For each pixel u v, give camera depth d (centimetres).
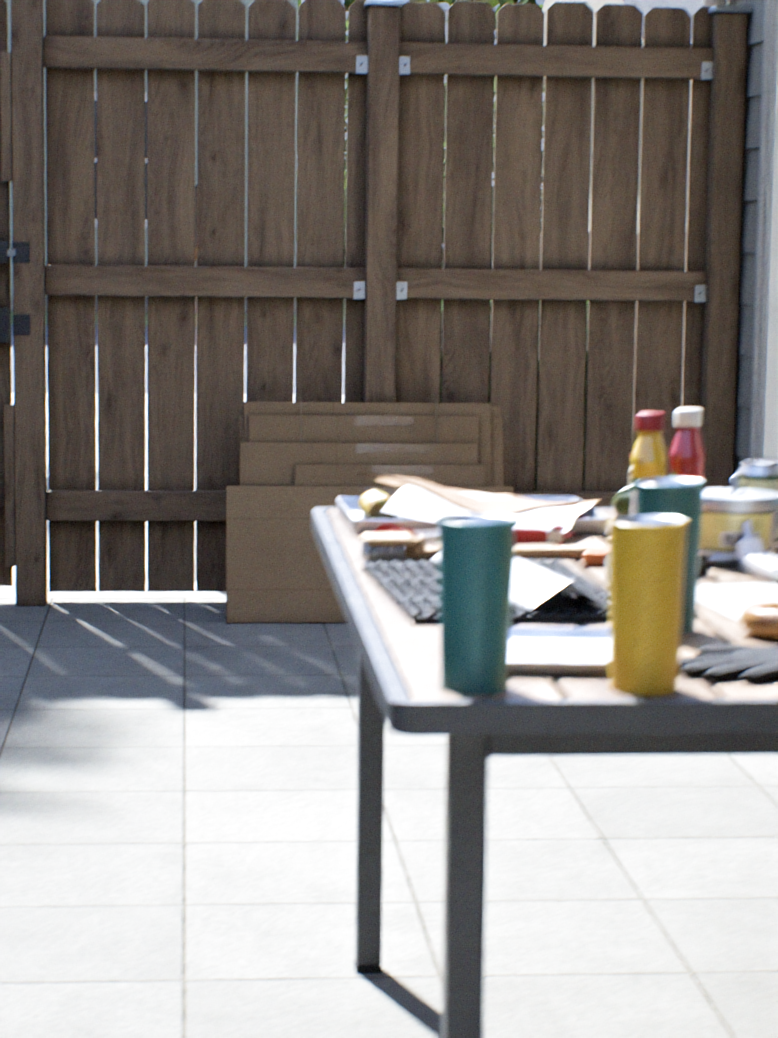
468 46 698.9
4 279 695.7
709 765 515.5
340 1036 345.0
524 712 230.7
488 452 700.9
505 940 391.0
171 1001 359.1
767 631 264.8
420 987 367.0
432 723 230.1
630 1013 356.4
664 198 714.0
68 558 713.5
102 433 709.3
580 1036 346.2
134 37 694.4
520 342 716.2
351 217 706.8
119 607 706.1
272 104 700.3
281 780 497.3
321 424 696.2
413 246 709.6
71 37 689.0
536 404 737.4
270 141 701.7
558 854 443.3
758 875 431.0
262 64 694.6
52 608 702.9
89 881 421.8
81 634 661.4
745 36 700.9
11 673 605.8
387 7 691.0
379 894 371.7
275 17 696.9
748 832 460.6
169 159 700.0
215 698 578.5
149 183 700.5
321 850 443.9
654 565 233.2
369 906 371.8
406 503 350.2
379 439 697.2
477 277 708.4
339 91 701.5
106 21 693.1
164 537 715.1
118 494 708.2
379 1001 360.3
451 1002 245.6
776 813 475.3
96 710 563.2
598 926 399.2
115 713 560.2
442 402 716.7
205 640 654.8
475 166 707.9
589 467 723.2
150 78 696.4
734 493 322.8
